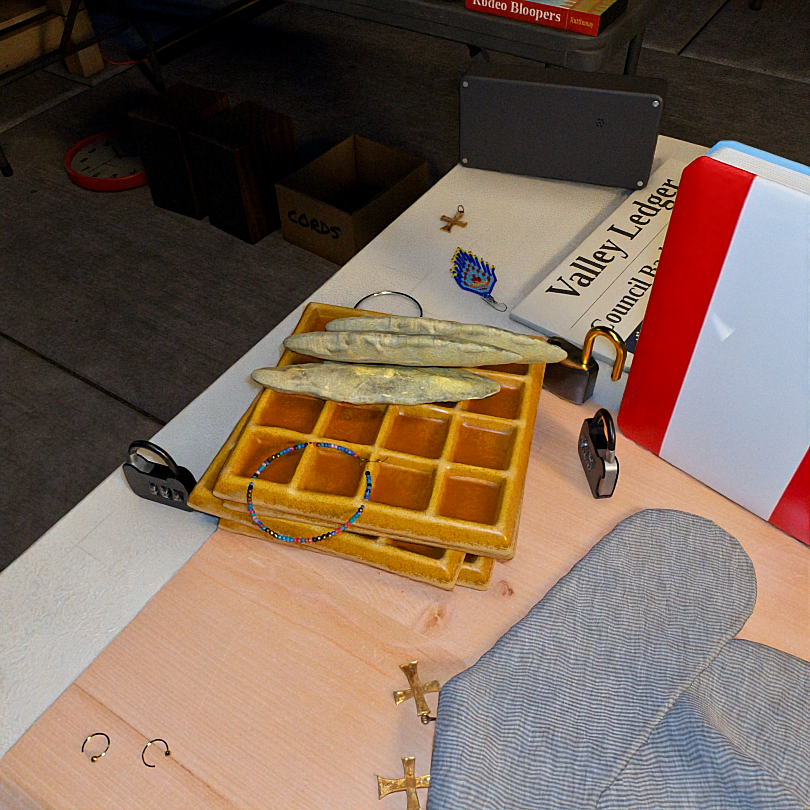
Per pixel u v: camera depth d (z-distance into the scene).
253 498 0.412
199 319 1.727
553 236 0.665
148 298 1.781
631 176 0.690
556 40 0.967
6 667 0.409
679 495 0.476
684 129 2.270
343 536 0.422
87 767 0.373
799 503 0.431
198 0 3.040
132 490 0.479
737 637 0.412
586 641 0.408
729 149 0.371
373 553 0.418
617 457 0.497
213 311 1.745
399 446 0.434
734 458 0.446
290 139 1.849
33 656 0.413
